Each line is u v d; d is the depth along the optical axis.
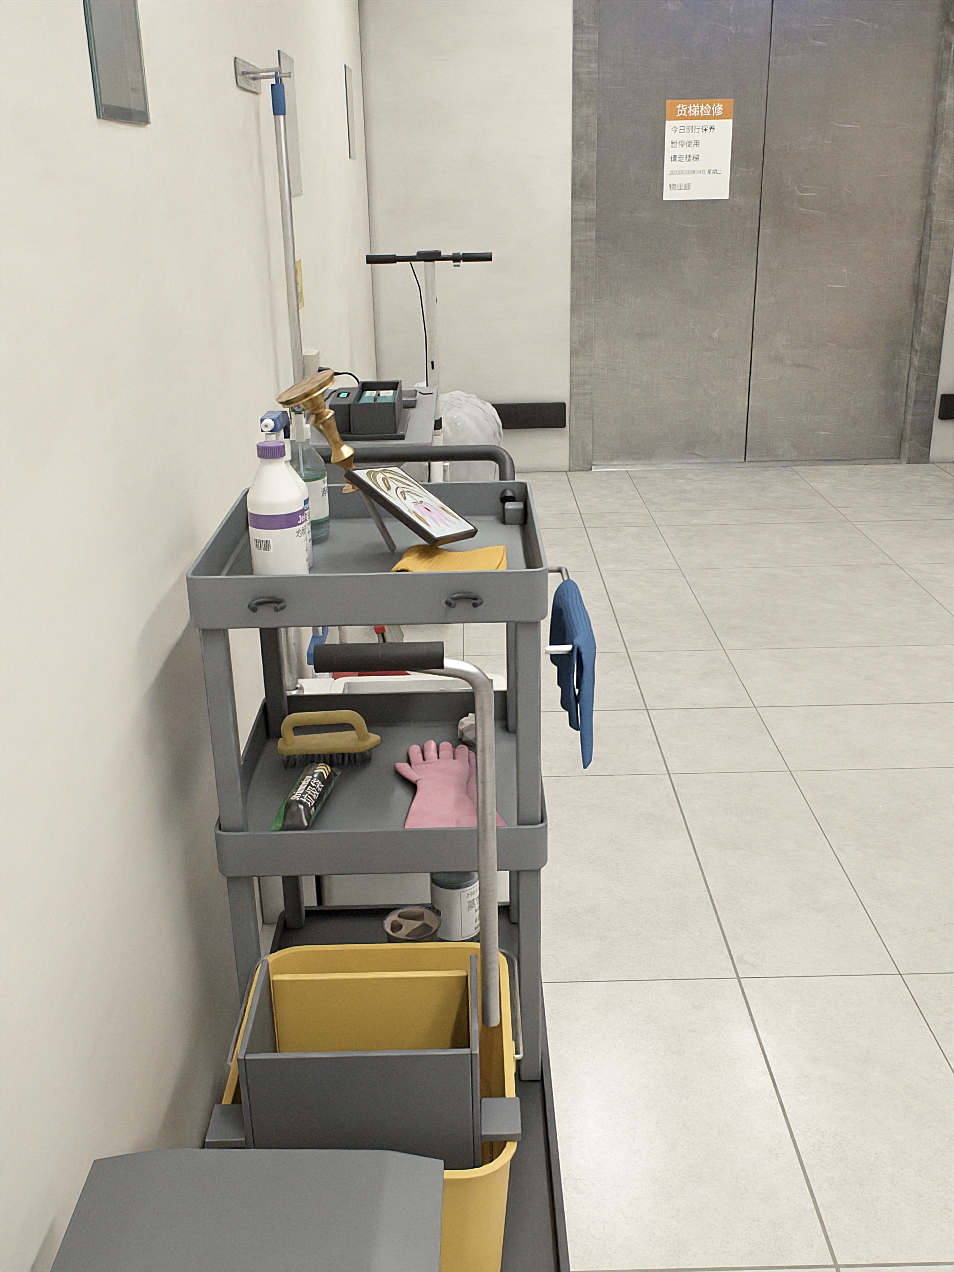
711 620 3.945
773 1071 1.982
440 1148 1.303
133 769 1.523
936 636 3.774
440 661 1.207
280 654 1.968
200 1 2.020
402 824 1.745
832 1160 1.803
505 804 1.793
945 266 5.582
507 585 1.490
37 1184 1.165
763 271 5.673
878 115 5.436
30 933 1.162
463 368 5.730
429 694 2.037
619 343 5.785
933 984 2.183
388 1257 1.065
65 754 1.272
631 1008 2.137
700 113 5.424
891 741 3.098
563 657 1.639
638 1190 1.757
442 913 2.017
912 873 2.524
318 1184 1.138
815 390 5.876
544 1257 1.496
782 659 3.624
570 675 1.572
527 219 5.493
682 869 2.555
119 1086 1.435
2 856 1.098
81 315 1.358
